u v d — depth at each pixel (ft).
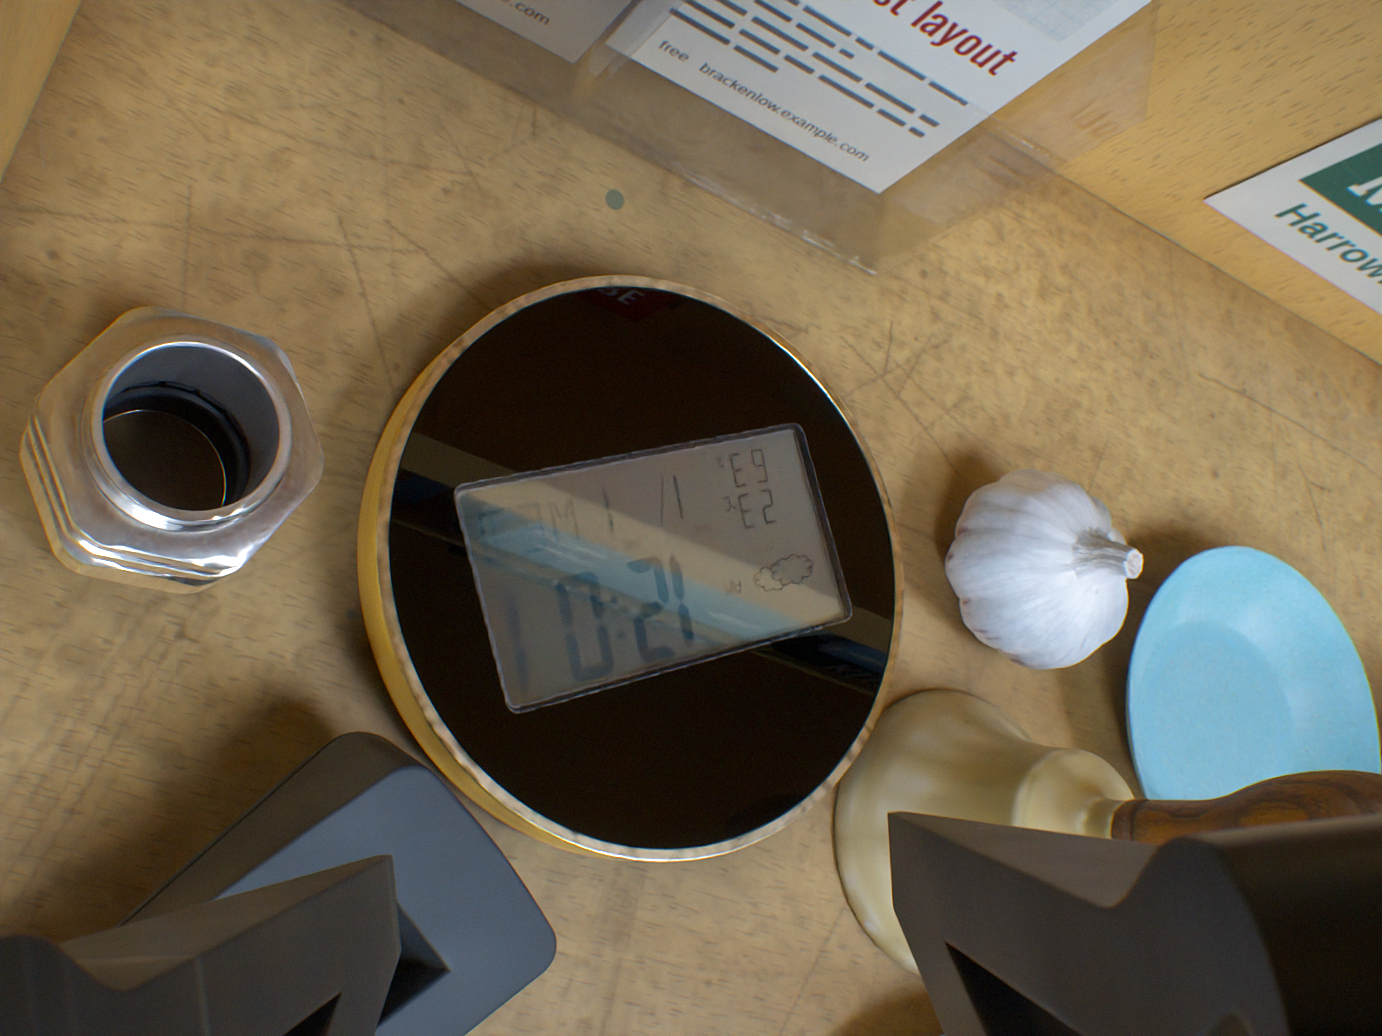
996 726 1.333
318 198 1.169
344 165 1.186
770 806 1.176
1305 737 1.595
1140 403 1.603
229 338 0.962
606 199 1.307
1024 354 1.529
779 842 1.259
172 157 1.116
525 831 1.106
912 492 1.414
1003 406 1.499
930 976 0.432
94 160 1.086
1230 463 1.657
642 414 1.192
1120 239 1.642
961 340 1.488
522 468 1.127
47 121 1.074
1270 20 1.322
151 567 0.937
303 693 1.082
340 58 1.204
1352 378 1.805
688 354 1.227
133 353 0.905
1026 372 1.525
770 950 1.233
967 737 1.296
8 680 0.985
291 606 1.091
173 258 1.100
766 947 1.232
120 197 1.090
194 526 0.905
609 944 1.162
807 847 1.272
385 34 1.229
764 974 1.226
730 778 1.163
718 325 1.248
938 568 1.411
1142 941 0.275
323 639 1.098
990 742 1.279
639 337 1.206
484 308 1.223
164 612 1.044
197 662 1.049
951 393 1.466
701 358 1.232
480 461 1.111
